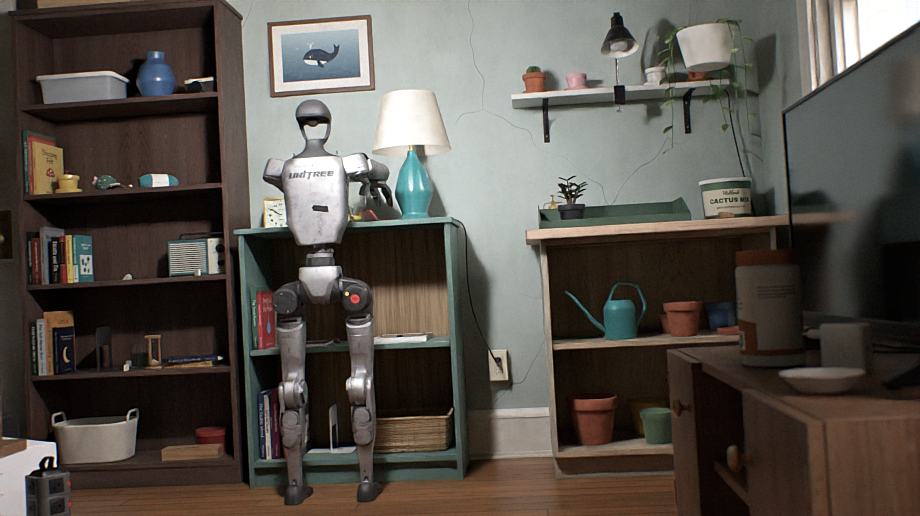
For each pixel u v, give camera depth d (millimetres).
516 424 3518
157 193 3427
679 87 3345
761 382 1322
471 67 3587
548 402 3481
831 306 1605
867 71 1378
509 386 3541
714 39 3086
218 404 3584
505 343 3547
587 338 3289
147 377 3609
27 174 3408
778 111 3244
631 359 3461
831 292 1601
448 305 3183
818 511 975
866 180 1407
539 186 3554
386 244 3553
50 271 3429
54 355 3378
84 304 3637
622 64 3542
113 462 3382
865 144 1403
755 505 1231
